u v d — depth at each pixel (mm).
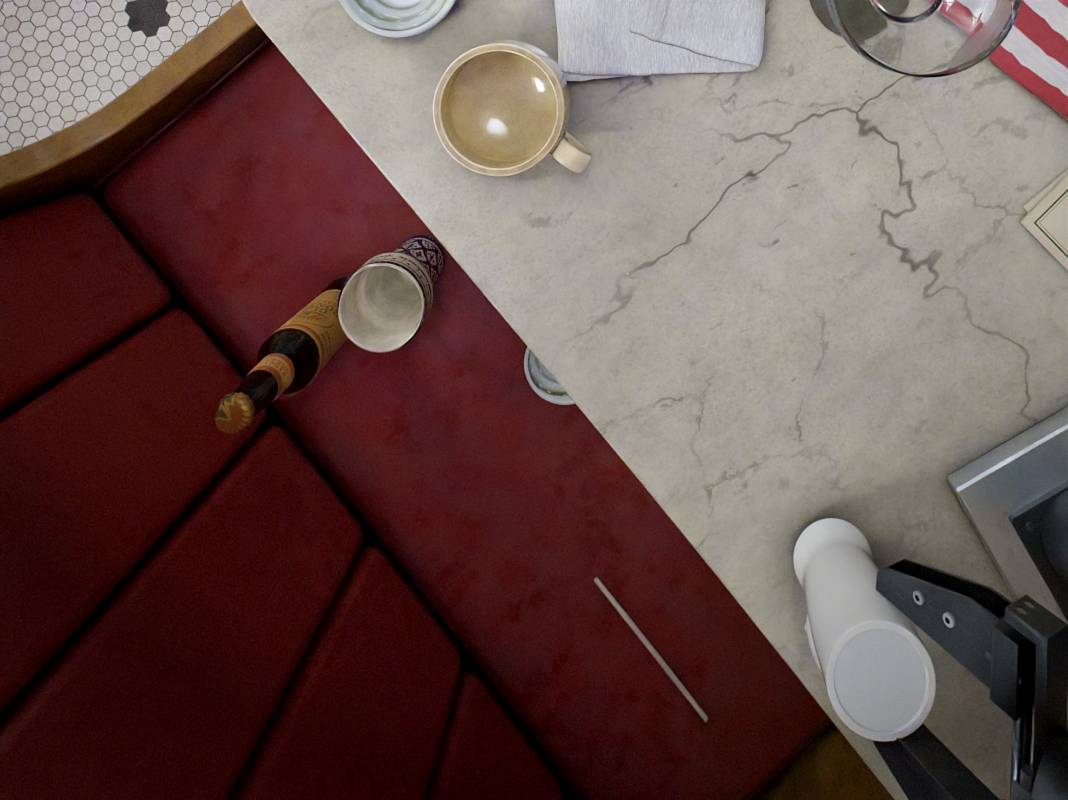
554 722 753
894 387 487
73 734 464
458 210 492
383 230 773
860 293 489
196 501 653
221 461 665
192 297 773
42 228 681
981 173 492
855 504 484
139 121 731
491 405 766
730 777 751
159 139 788
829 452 485
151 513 586
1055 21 488
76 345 630
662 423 486
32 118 1241
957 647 370
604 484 762
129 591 543
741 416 486
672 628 757
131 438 613
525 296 489
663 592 758
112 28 1247
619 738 753
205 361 720
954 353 488
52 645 488
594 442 764
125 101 720
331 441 764
